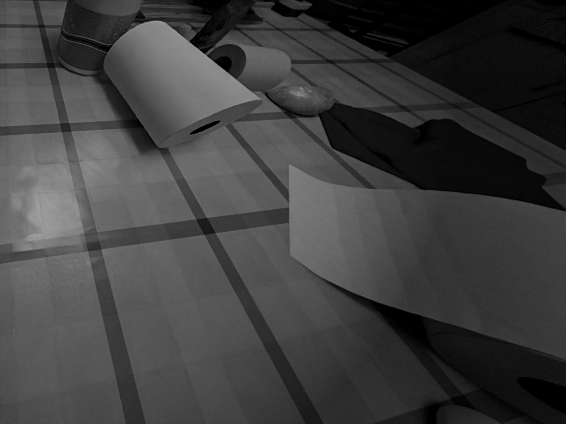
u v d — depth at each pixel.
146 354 0.205
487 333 0.185
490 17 1.237
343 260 0.263
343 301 0.245
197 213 0.296
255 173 0.345
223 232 0.283
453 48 1.343
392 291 0.229
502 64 1.023
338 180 0.349
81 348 0.205
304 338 0.222
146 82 0.322
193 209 0.299
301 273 0.259
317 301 0.243
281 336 0.221
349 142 0.400
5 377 0.190
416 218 0.259
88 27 0.368
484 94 1.066
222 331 0.220
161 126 0.299
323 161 0.371
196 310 0.229
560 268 0.189
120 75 0.374
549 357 0.165
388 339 0.227
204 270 0.253
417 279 0.226
